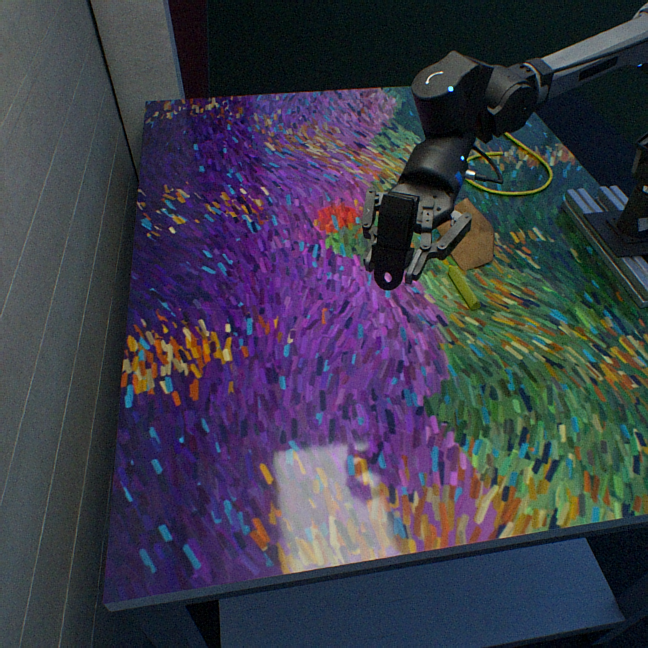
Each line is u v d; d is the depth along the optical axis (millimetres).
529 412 854
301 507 745
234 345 933
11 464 739
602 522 743
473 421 841
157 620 760
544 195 1246
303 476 775
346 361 915
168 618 762
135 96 1571
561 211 1206
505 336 958
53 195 1008
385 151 1360
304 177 1277
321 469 783
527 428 834
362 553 705
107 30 1440
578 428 836
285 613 1277
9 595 700
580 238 1144
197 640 940
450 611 1287
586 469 790
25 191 884
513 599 1307
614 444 819
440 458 798
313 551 706
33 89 964
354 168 1306
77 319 1064
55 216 1006
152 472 775
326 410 849
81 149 1207
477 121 695
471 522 735
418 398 868
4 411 739
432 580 1332
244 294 1016
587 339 957
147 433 817
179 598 688
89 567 986
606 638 1407
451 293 1028
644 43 720
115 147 1520
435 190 673
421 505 750
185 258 1080
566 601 1306
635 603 1240
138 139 1664
